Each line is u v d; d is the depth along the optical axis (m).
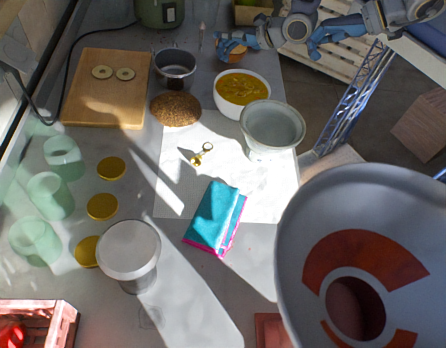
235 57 1.006
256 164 0.826
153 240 0.509
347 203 0.344
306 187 0.298
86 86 0.892
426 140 2.042
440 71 0.757
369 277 0.362
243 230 0.718
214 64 1.046
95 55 0.972
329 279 0.356
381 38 0.849
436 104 1.939
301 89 2.406
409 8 0.569
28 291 0.596
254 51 1.112
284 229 0.297
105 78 0.913
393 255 0.351
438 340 0.302
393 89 2.537
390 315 0.341
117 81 0.918
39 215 0.683
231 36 0.803
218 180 0.786
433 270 0.331
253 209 0.751
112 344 0.563
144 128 0.855
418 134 2.074
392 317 0.340
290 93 2.365
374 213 0.349
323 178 0.310
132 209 0.716
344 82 2.516
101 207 0.698
